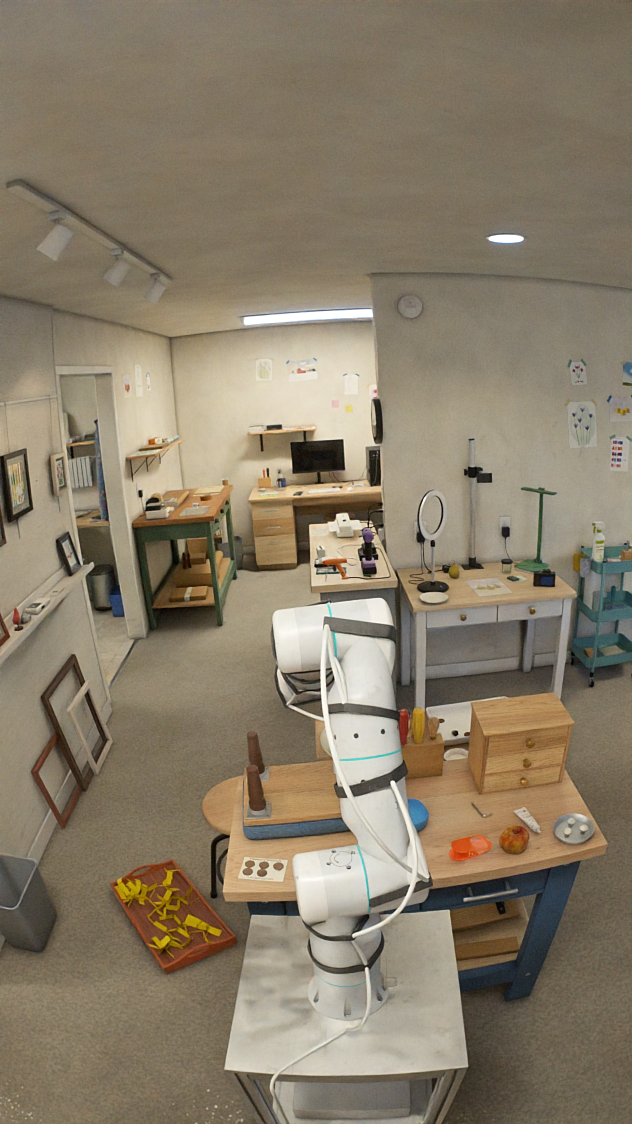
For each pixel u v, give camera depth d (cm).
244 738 323.4
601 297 304.0
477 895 126.7
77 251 181.3
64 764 273.9
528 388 321.6
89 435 500.0
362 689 86.2
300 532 660.8
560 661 309.2
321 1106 99.0
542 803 138.3
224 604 523.8
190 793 276.5
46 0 38.5
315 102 88.4
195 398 615.0
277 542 593.1
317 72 75.2
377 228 199.3
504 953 146.1
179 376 607.3
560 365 317.3
